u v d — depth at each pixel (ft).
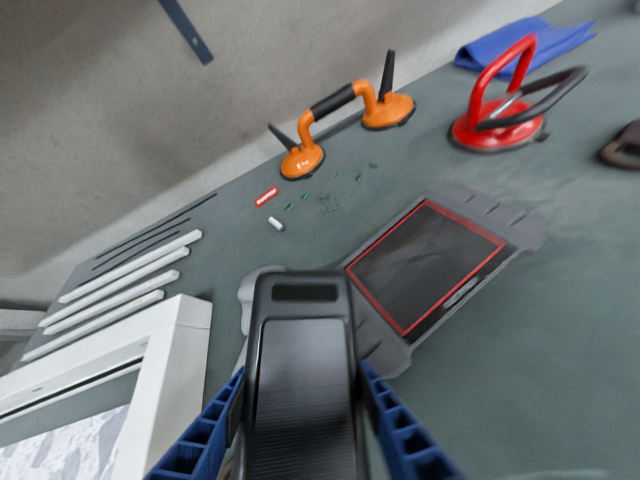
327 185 1.245
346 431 0.348
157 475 0.210
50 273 2.190
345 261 0.783
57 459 0.939
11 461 1.040
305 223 1.144
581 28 1.042
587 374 0.493
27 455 1.021
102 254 1.973
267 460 0.312
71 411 1.072
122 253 1.844
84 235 1.923
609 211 0.645
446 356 0.613
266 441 0.322
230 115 1.444
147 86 1.222
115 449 0.855
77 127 1.292
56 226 1.784
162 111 1.334
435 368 0.608
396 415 0.295
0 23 0.930
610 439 0.435
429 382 0.597
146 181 1.667
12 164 1.359
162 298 1.280
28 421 1.158
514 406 0.511
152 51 1.116
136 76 1.177
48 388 1.099
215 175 1.770
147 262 1.537
